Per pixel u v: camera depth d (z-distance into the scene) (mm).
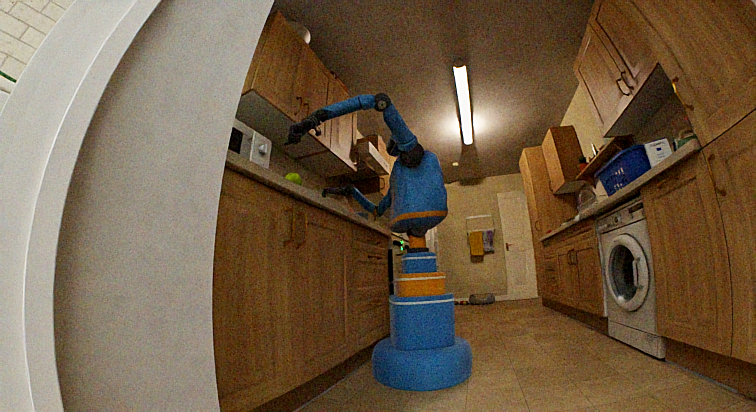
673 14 351
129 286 194
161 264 236
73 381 111
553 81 2051
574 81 1986
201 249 293
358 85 2302
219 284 584
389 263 1904
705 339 401
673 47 421
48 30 316
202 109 301
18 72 261
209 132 315
